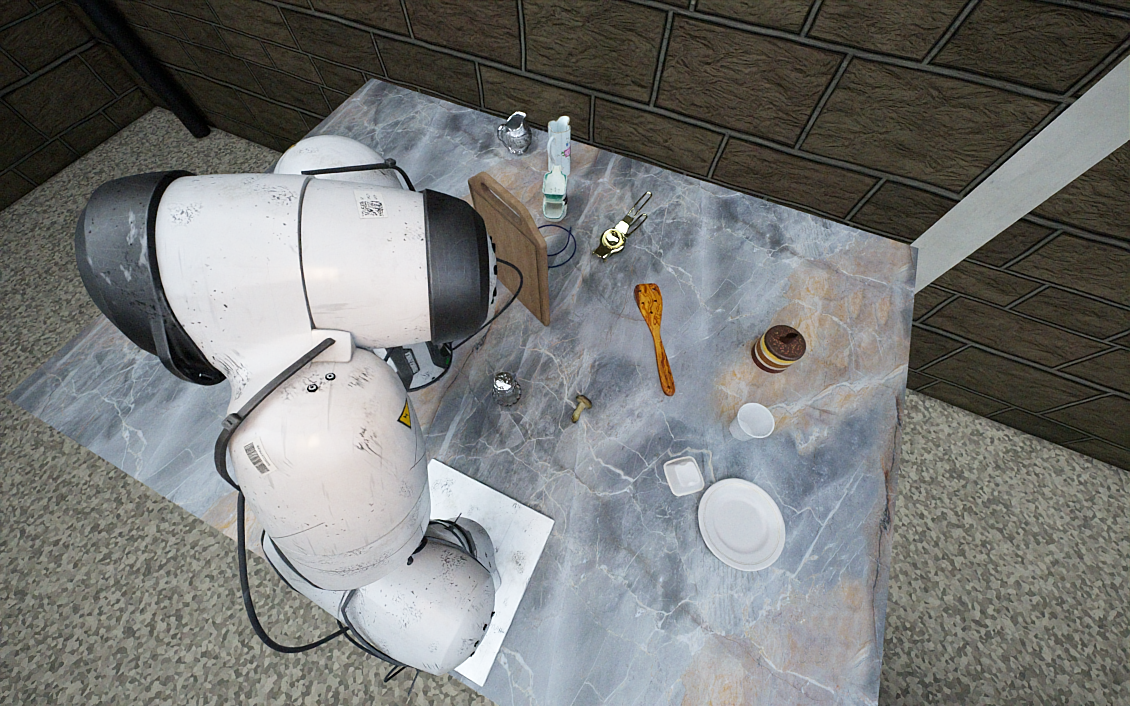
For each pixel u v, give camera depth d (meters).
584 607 0.705
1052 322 1.306
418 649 0.358
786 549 0.746
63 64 2.313
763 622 0.696
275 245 0.207
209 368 0.241
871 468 0.812
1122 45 0.796
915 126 1.043
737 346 0.935
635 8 1.097
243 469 0.207
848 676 0.663
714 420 0.856
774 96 1.125
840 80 1.032
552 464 0.814
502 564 0.720
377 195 0.237
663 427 0.849
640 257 1.051
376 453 0.224
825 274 1.028
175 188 0.207
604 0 1.113
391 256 0.227
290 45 1.758
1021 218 1.108
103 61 2.448
